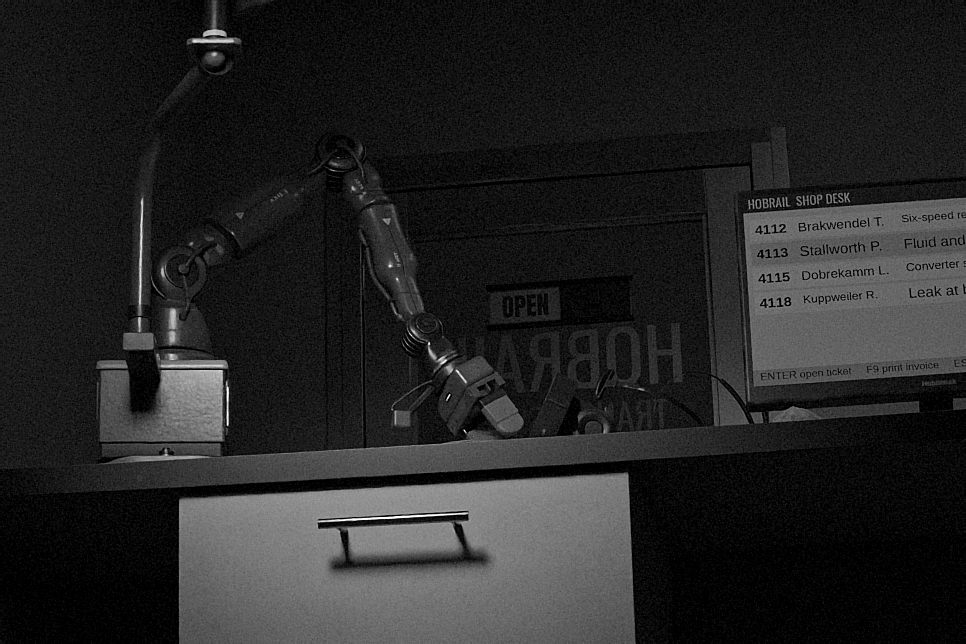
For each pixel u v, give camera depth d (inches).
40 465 148.26
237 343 188.25
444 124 190.74
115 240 168.84
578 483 94.15
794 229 112.62
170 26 188.13
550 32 191.54
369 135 191.59
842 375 108.93
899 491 102.16
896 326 109.52
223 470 96.33
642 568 97.04
